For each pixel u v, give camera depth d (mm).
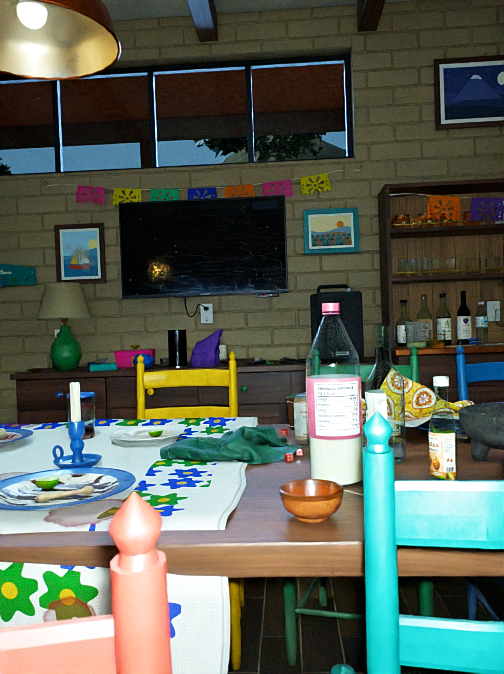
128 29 3471
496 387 2914
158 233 3399
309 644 1946
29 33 1433
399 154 3395
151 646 311
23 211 3521
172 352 3096
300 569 806
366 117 3404
